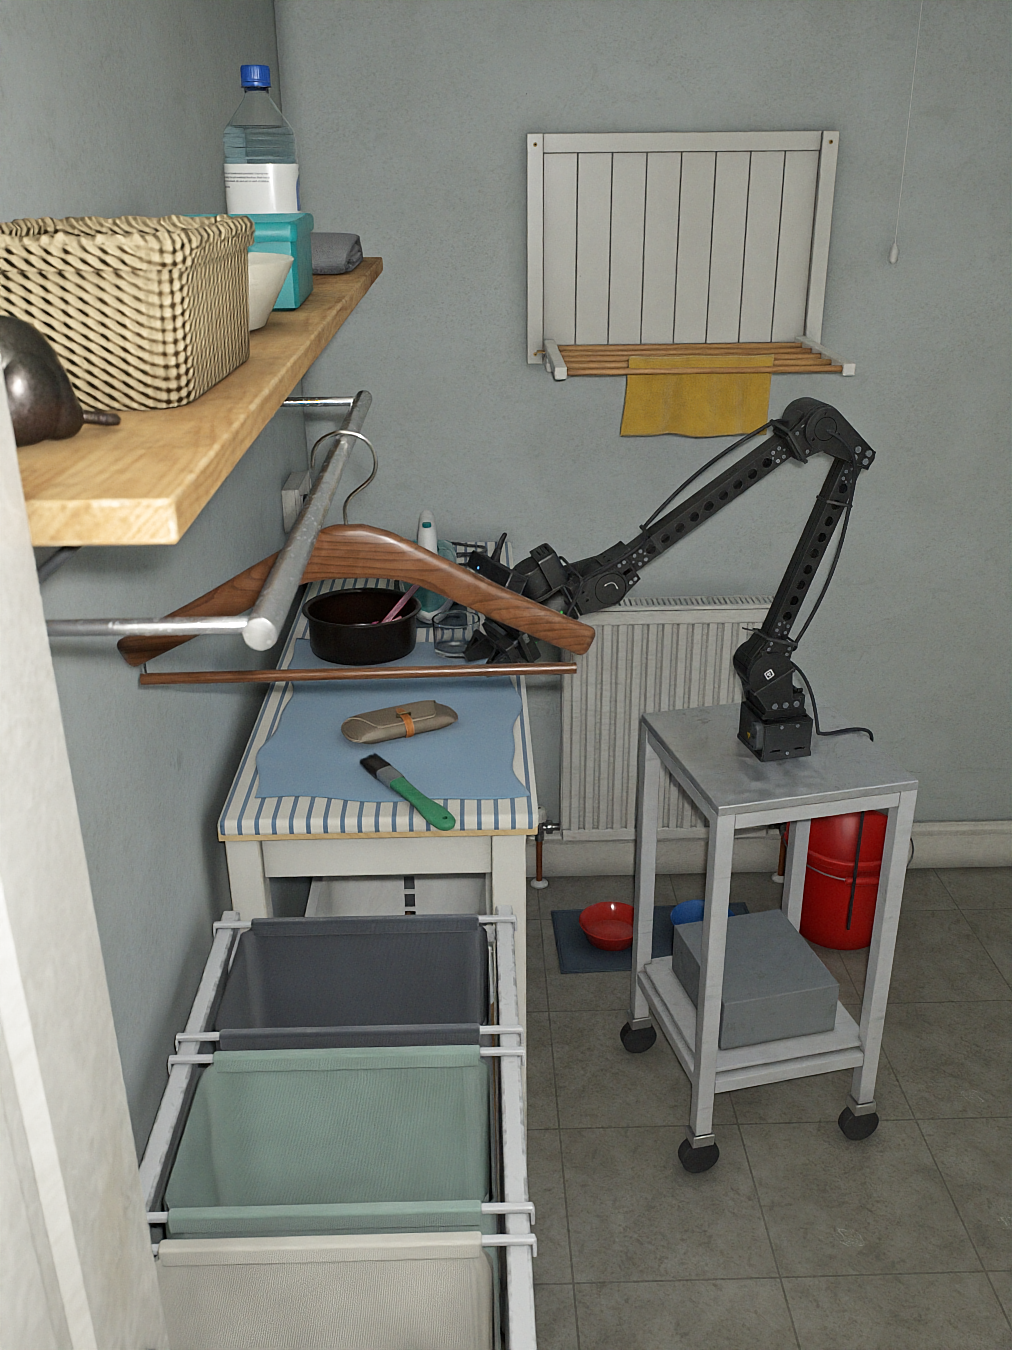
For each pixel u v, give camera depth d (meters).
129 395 0.737
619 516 2.671
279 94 2.304
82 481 0.584
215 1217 1.082
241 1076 1.291
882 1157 2.164
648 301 2.484
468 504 2.651
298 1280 1.076
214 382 0.812
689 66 2.320
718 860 1.874
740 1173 2.133
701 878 3.000
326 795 1.602
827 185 2.390
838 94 2.346
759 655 1.916
